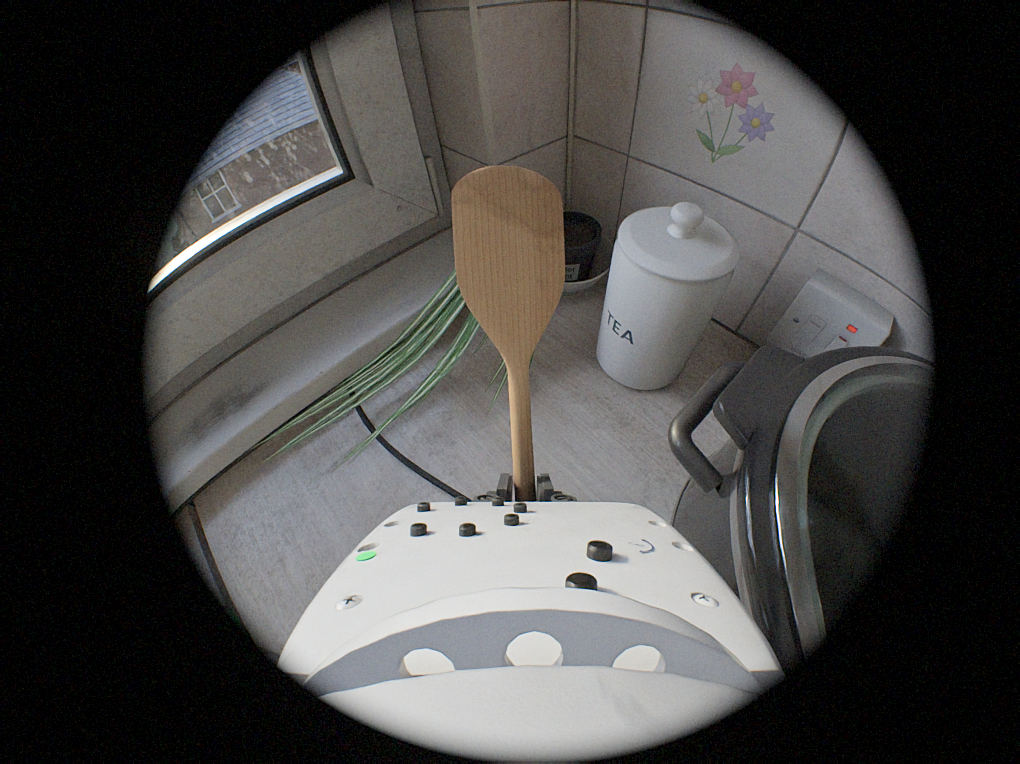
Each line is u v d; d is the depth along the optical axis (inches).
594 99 14.42
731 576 6.29
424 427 14.37
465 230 6.60
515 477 7.45
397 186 15.09
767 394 7.25
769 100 9.74
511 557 2.94
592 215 19.01
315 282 15.81
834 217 10.51
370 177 14.01
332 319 15.71
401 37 11.80
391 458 13.62
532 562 2.84
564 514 4.30
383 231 15.95
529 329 7.16
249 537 11.74
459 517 4.15
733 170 12.19
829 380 7.07
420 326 14.47
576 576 2.39
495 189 6.63
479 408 14.82
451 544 3.25
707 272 9.83
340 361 14.34
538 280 7.09
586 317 17.67
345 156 13.18
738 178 12.24
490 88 12.23
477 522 3.92
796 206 11.29
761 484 6.12
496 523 3.87
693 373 15.53
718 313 16.80
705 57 10.23
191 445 12.05
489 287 6.84
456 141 15.30
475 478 13.09
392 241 17.58
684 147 13.01
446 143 15.97
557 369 15.87
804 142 9.79
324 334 15.19
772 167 11.09
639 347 12.72
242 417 12.80
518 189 6.75
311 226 13.39
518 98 13.33
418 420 14.56
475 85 12.19
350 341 14.89
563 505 4.89
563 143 16.68
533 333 7.20
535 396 15.08
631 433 13.96
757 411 7.03
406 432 14.26
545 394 15.12
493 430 14.21
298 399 13.75
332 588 2.51
